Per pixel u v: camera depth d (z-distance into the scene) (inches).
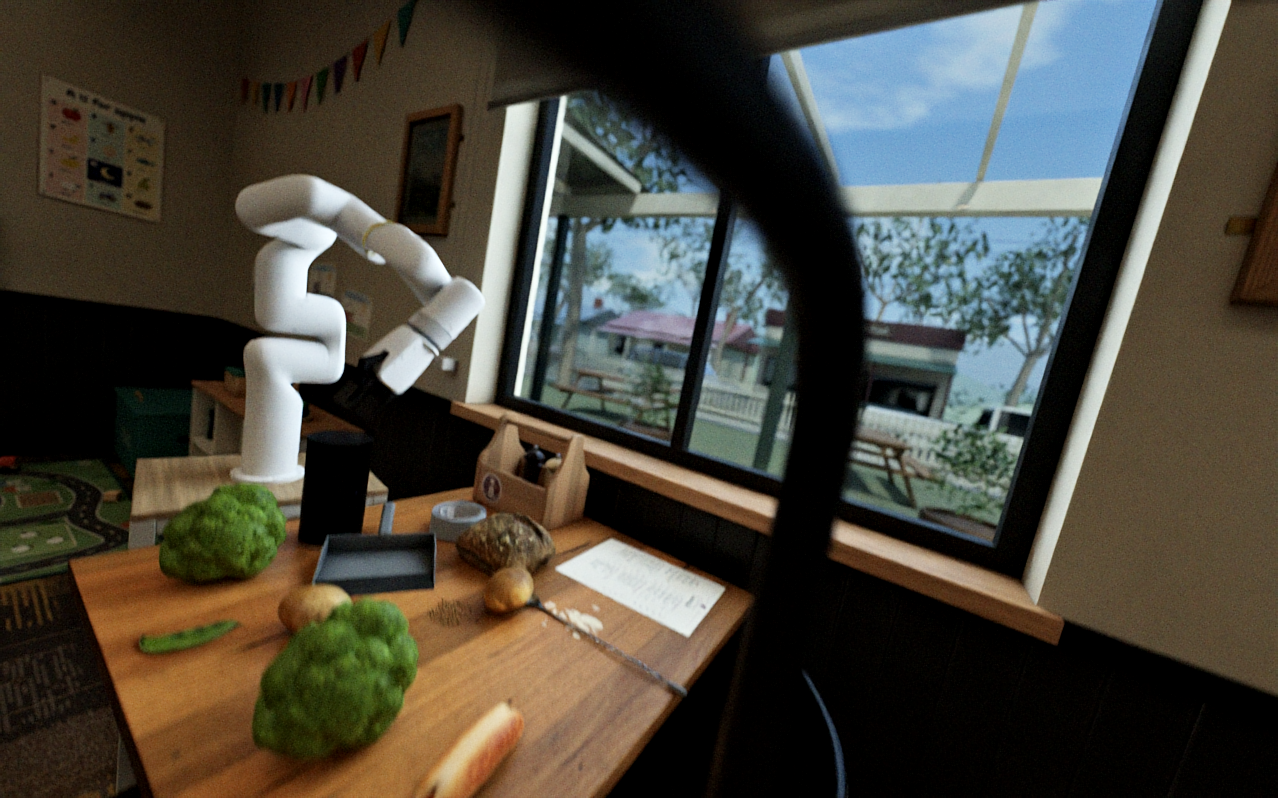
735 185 3.91
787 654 7.78
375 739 17.29
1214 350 24.73
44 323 91.90
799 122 3.79
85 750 40.80
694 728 41.96
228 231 110.59
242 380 78.69
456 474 61.48
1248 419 24.09
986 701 30.19
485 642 24.69
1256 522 23.95
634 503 45.59
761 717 7.95
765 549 8.17
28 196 86.94
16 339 89.48
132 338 102.43
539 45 2.47
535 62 2.64
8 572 60.07
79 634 52.84
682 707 42.64
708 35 2.76
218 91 104.98
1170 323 25.62
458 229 61.09
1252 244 23.68
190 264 107.55
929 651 31.93
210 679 19.25
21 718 42.45
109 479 89.66
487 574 31.44
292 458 38.35
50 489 81.99
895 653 33.07
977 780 30.46
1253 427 24.00
